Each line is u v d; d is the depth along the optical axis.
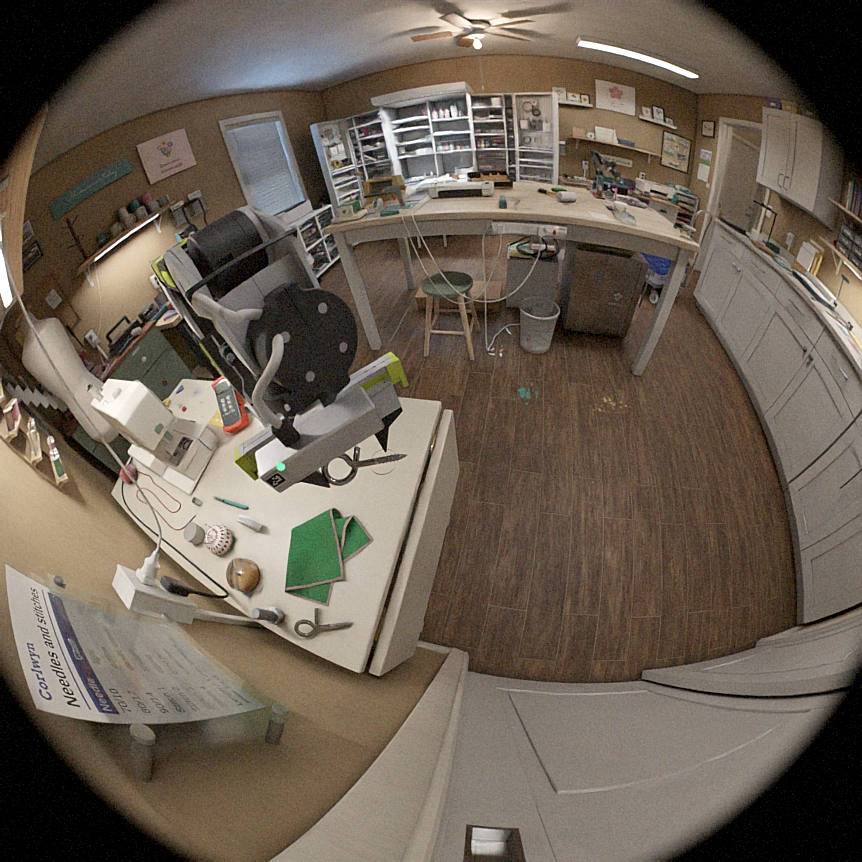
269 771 0.080
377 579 0.435
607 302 1.554
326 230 1.289
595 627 0.840
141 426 0.435
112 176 0.701
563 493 1.204
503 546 1.112
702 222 2.001
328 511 0.497
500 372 1.701
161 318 1.408
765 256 0.846
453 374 1.742
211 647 0.233
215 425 0.716
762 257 0.879
